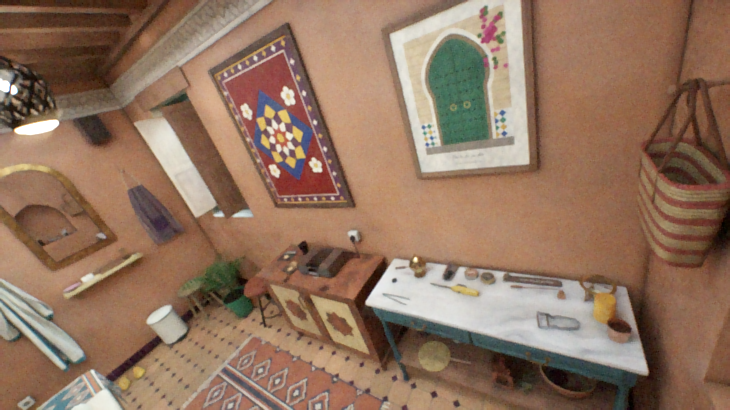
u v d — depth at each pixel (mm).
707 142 679
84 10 1635
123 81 2534
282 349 2493
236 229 2969
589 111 977
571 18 881
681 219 595
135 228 2925
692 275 761
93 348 2652
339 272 1931
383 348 1965
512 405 1608
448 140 1277
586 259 1248
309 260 2010
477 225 1444
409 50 1163
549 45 941
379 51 1239
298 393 2062
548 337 1112
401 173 1517
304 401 1993
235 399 2173
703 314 705
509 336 1163
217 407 2157
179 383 2495
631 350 986
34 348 2354
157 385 2550
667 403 948
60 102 2487
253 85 1727
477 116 1161
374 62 1276
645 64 852
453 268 1626
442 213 1516
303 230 2311
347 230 2013
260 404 2073
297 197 2096
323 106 1551
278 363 2360
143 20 1889
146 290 2998
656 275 1037
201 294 3460
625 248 1143
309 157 1804
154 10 1783
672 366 902
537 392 1427
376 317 1893
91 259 2646
